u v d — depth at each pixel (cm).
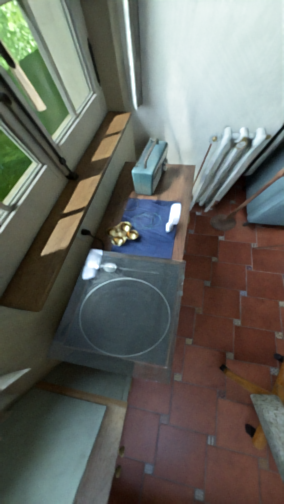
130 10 49.8
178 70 66.4
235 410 97.5
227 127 82.4
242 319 118.1
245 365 106.5
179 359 110.4
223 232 149.9
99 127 74.3
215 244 145.2
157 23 55.1
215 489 85.0
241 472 86.9
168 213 73.0
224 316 119.8
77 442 35.0
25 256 47.6
